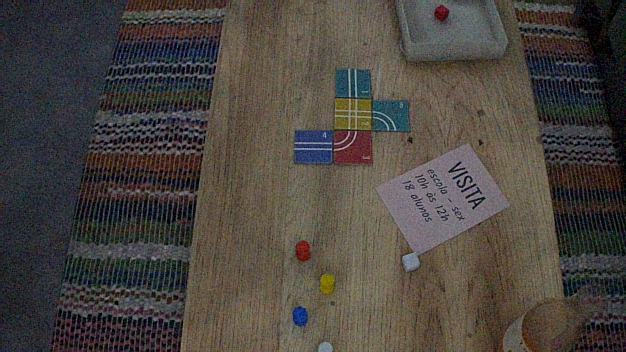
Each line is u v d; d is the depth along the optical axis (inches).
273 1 36.20
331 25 35.17
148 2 59.21
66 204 48.62
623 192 48.19
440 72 33.45
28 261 46.15
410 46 32.57
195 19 57.82
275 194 29.96
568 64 54.83
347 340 26.46
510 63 33.79
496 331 26.45
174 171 49.71
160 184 49.16
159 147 50.84
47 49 56.96
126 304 44.30
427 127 31.71
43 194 49.10
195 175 49.51
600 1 49.30
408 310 27.06
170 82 54.10
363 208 29.54
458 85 33.01
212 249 28.62
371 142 31.19
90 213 48.00
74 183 49.57
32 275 45.58
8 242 46.95
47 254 46.46
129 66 55.17
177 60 55.33
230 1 36.28
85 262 45.94
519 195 29.73
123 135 51.52
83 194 48.84
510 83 33.09
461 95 32.69
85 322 43.55
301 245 27.53
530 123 31.80
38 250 46.63
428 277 27.80
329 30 34.98
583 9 56.75
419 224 29.06
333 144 31.27
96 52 56.47
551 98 52.88
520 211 29.31
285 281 27.83
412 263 27.45
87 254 46.27
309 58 33.99
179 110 52.59
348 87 32.85
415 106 32.35
